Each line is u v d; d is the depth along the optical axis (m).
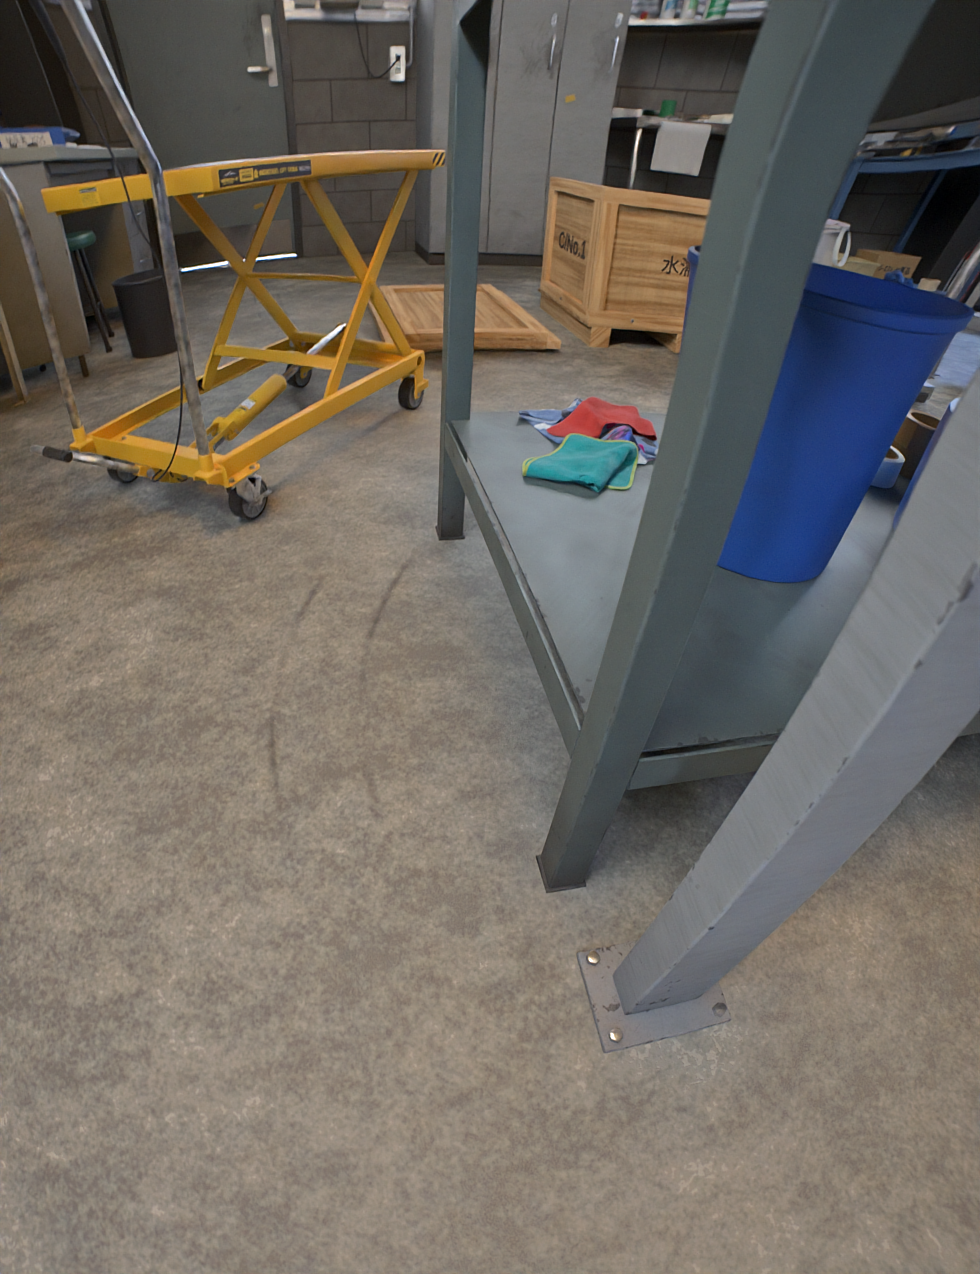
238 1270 0.448
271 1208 0.487
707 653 0.608
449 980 0.632
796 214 0.212
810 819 0.316
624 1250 0.457
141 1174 0.498
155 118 2.556
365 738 0.836
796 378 0.501
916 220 3.104
